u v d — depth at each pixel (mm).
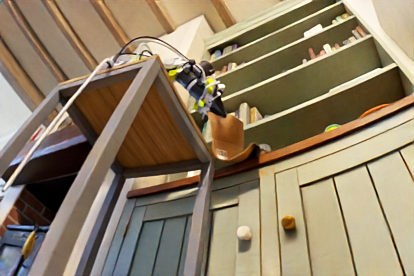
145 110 704
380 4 1517
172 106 663
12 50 2742
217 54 2131
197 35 2195
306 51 1631
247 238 558
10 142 462
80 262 492
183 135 737
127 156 782
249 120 1352
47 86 2929
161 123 721
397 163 565
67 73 2842
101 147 379
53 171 1158
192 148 722
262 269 476
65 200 287
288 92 1431
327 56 1349
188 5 2524
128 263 595
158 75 628
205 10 2542
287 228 525
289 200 613
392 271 364
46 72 2847
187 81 933
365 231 464
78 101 701
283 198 625
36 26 2614
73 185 312
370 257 410
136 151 771
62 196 1257
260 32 2185
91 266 499
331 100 1109
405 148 586
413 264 355
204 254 567
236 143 896
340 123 1160
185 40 2129
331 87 1420
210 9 2538
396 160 573
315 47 1621
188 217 696
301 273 436
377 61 1360
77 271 466
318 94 1437
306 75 1390
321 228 517
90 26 2610
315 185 626
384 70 1062
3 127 3828
